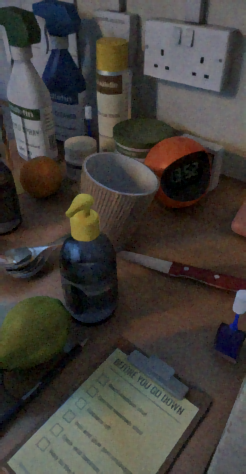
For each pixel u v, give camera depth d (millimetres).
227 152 675
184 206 594
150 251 538
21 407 360
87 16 706
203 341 423
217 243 552
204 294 476
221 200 637
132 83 722
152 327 438
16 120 688
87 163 485
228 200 637
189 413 358
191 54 584
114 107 669
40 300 387
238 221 553
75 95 707
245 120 624
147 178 512
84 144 656
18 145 730
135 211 468
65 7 624
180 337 427
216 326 439
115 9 644
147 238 560
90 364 401
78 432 344
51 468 322
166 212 610
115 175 533
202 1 558
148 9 627
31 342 366
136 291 480
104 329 435
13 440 342
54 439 340
